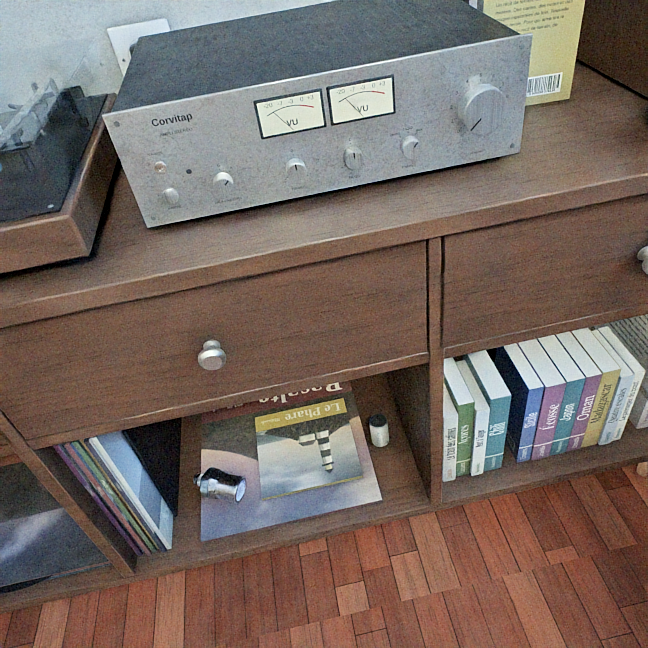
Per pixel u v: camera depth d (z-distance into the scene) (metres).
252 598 0.990
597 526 1.008
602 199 0.560
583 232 0.596
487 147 0.583
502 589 0.948
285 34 0.630
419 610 0.940
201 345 0.603
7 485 1.043
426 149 0.572
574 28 0.649
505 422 0.869
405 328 0.642
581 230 0.594
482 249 0.586
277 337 0.615
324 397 1.116
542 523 1.025
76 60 0.779
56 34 0.755
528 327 0.678
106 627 0.985
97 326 0.562
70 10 0.740
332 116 0.530
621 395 0.876
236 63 0.569
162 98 0.515
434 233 0.550
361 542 1.042
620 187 0.554
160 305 0.559
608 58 0.724
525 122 0.671
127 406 0.643
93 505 0.794
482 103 0.531
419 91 0.531
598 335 0.918
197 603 0.996
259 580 1.013
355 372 0.678
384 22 0.614
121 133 0.508
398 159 0.573
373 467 0.987
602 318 0.694
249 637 0.942
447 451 0.890
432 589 0.963
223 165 0.544
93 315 0.553
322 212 0.572
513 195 0.549
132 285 0.527
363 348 0.651
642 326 0.897
